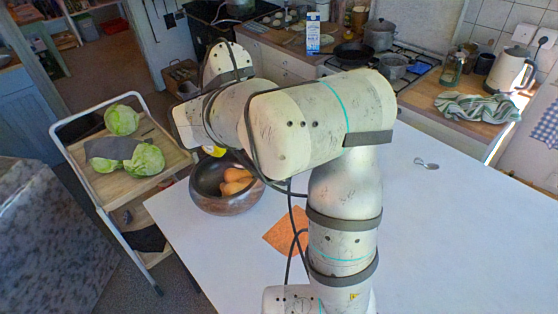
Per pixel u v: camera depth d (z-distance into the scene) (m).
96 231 1.771
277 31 2.437
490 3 1.733
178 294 1.861
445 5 1.851
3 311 1.271
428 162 1.361
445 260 1.040
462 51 1.651
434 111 1.618
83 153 1.650
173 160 1.574
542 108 1.802
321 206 0.417
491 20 1.769
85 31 4.461
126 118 1.636
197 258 1.097
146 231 1.885
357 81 0.379
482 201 1.200
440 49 1.993
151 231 1.887
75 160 1.609
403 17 2.074
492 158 1.842
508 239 1.080
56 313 1.533
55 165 2.717
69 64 4.112
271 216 1.207
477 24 1.831
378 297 0.968
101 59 4.163
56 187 1.486
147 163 1.415
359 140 0.371
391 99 0.390
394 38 2.210
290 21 2.560
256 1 3.059
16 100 2.296
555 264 1.007
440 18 1.906
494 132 1.479
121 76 3.799
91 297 1.765
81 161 1.606
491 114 1.502
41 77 2.693
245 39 2.541
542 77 1.722
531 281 0.974
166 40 3.272
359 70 0.406
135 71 3.868
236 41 2.800
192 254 1.109
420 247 1.079
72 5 4.406
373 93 0.377
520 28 1.653
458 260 1.037
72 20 4.547
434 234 1.111
